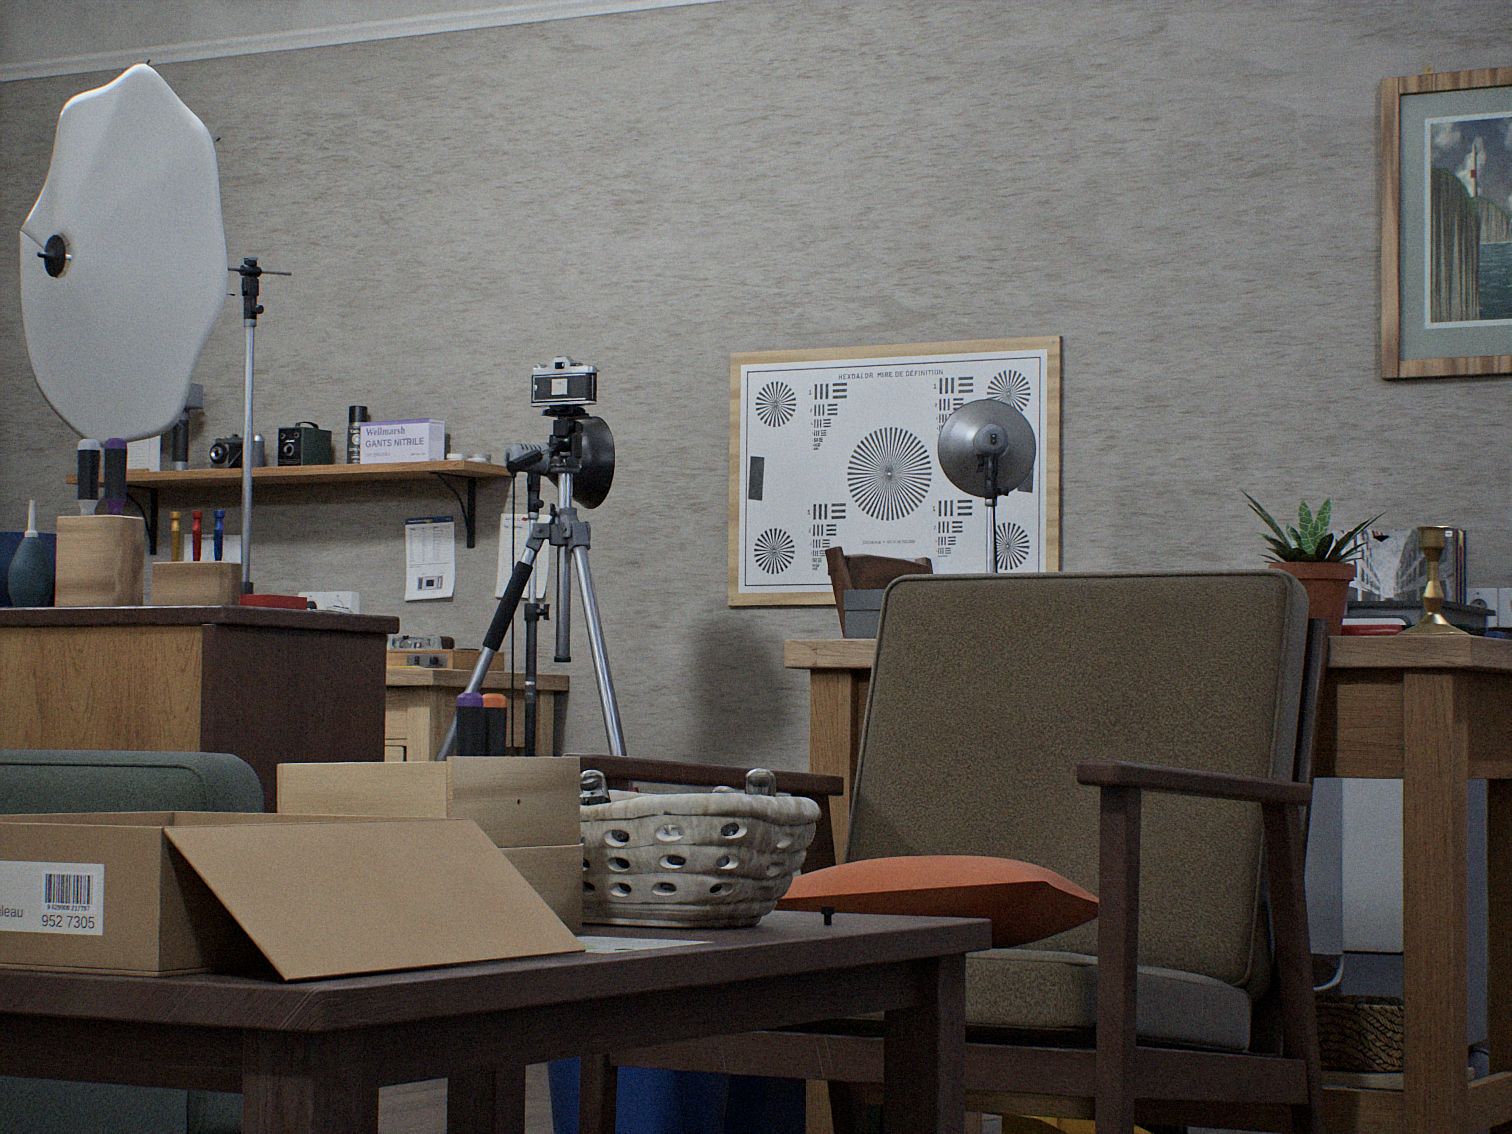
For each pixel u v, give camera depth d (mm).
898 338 7652
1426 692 4051
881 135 7703
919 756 4158
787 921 3068
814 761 4453
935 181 7629
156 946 2274
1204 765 3983
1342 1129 4093
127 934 2287
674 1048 3650
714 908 2910
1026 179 7518
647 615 7936
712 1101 4233
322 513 8416
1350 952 5557
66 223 6204
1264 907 3901
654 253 7983
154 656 4037
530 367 8137
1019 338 7490
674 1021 2685
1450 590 6760
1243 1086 3708
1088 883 3990
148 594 8673
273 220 8543
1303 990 3886
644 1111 4181
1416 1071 4031
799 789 4093
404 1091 5710
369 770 2711
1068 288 7452
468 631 8182
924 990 3097
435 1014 2307
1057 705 4096
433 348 8280
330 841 2424
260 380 8535
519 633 8109
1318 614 4170
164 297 6086
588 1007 2566
